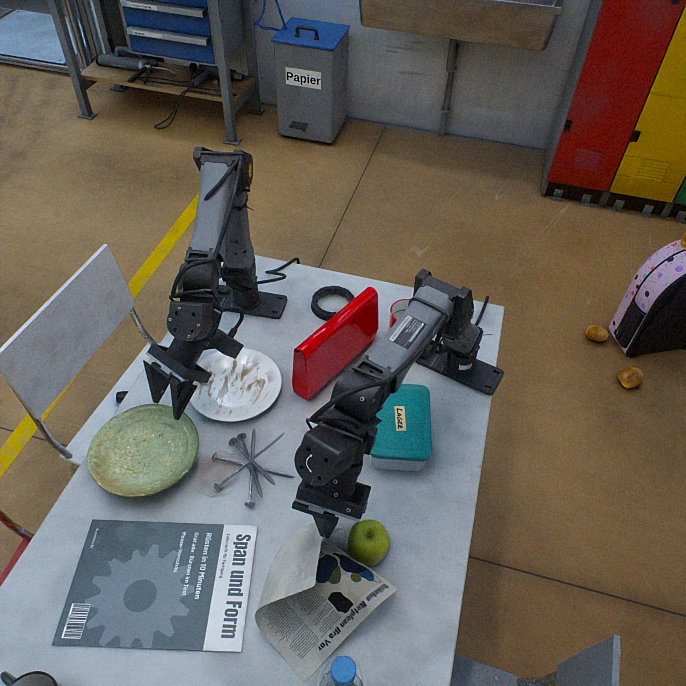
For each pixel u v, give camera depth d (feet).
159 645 3.143
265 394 4.209
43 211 9.572
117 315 5.260
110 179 10.212
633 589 5.849
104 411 5.272
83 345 4.931
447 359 4.283
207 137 11.205
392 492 3.781
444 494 3.782
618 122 8.971
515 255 9.172
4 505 6.245
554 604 5.734
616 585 5.870
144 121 11.529
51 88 12.306
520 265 9.020
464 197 10.151
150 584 3.350
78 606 3.261
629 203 9.973
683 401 7.398
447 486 3.820
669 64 8.249
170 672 3.073
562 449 6.888
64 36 10.451
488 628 5.572
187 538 3.532
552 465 6.745
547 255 9.194
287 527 3.608
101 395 7.212
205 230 3.541
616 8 7.952
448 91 10.830
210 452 3.936
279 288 4.992
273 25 10.986
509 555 6.041
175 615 3.244
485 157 11.012
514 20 8.697
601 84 8.662
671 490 6.578
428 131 11.582
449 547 3.553
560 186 10.087
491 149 11.203
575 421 7.153
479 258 9.101
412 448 3.756
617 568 5.983
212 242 3.515
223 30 9.683
